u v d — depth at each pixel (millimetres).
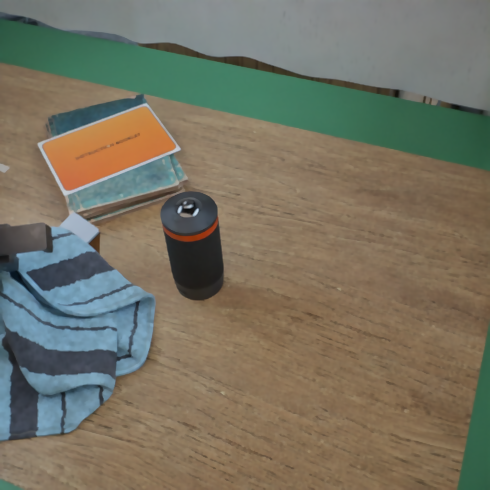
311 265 863
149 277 861
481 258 859
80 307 774
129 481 686
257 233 903
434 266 853
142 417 732
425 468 682
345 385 748
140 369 772
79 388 745
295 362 770
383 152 1000
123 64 1182
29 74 1173
